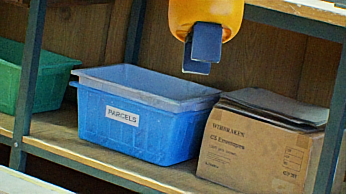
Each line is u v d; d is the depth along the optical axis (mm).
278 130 3031
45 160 3834
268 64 3568
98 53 3931
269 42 3556
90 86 3330
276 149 3042
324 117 3091
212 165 3173
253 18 2843
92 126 3361
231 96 3141
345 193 3310
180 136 3258
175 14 696
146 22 3803
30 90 3291
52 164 3801
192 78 3732
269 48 3558
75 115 3688
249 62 3605
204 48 688
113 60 3901
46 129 3445
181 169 3261
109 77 3513
